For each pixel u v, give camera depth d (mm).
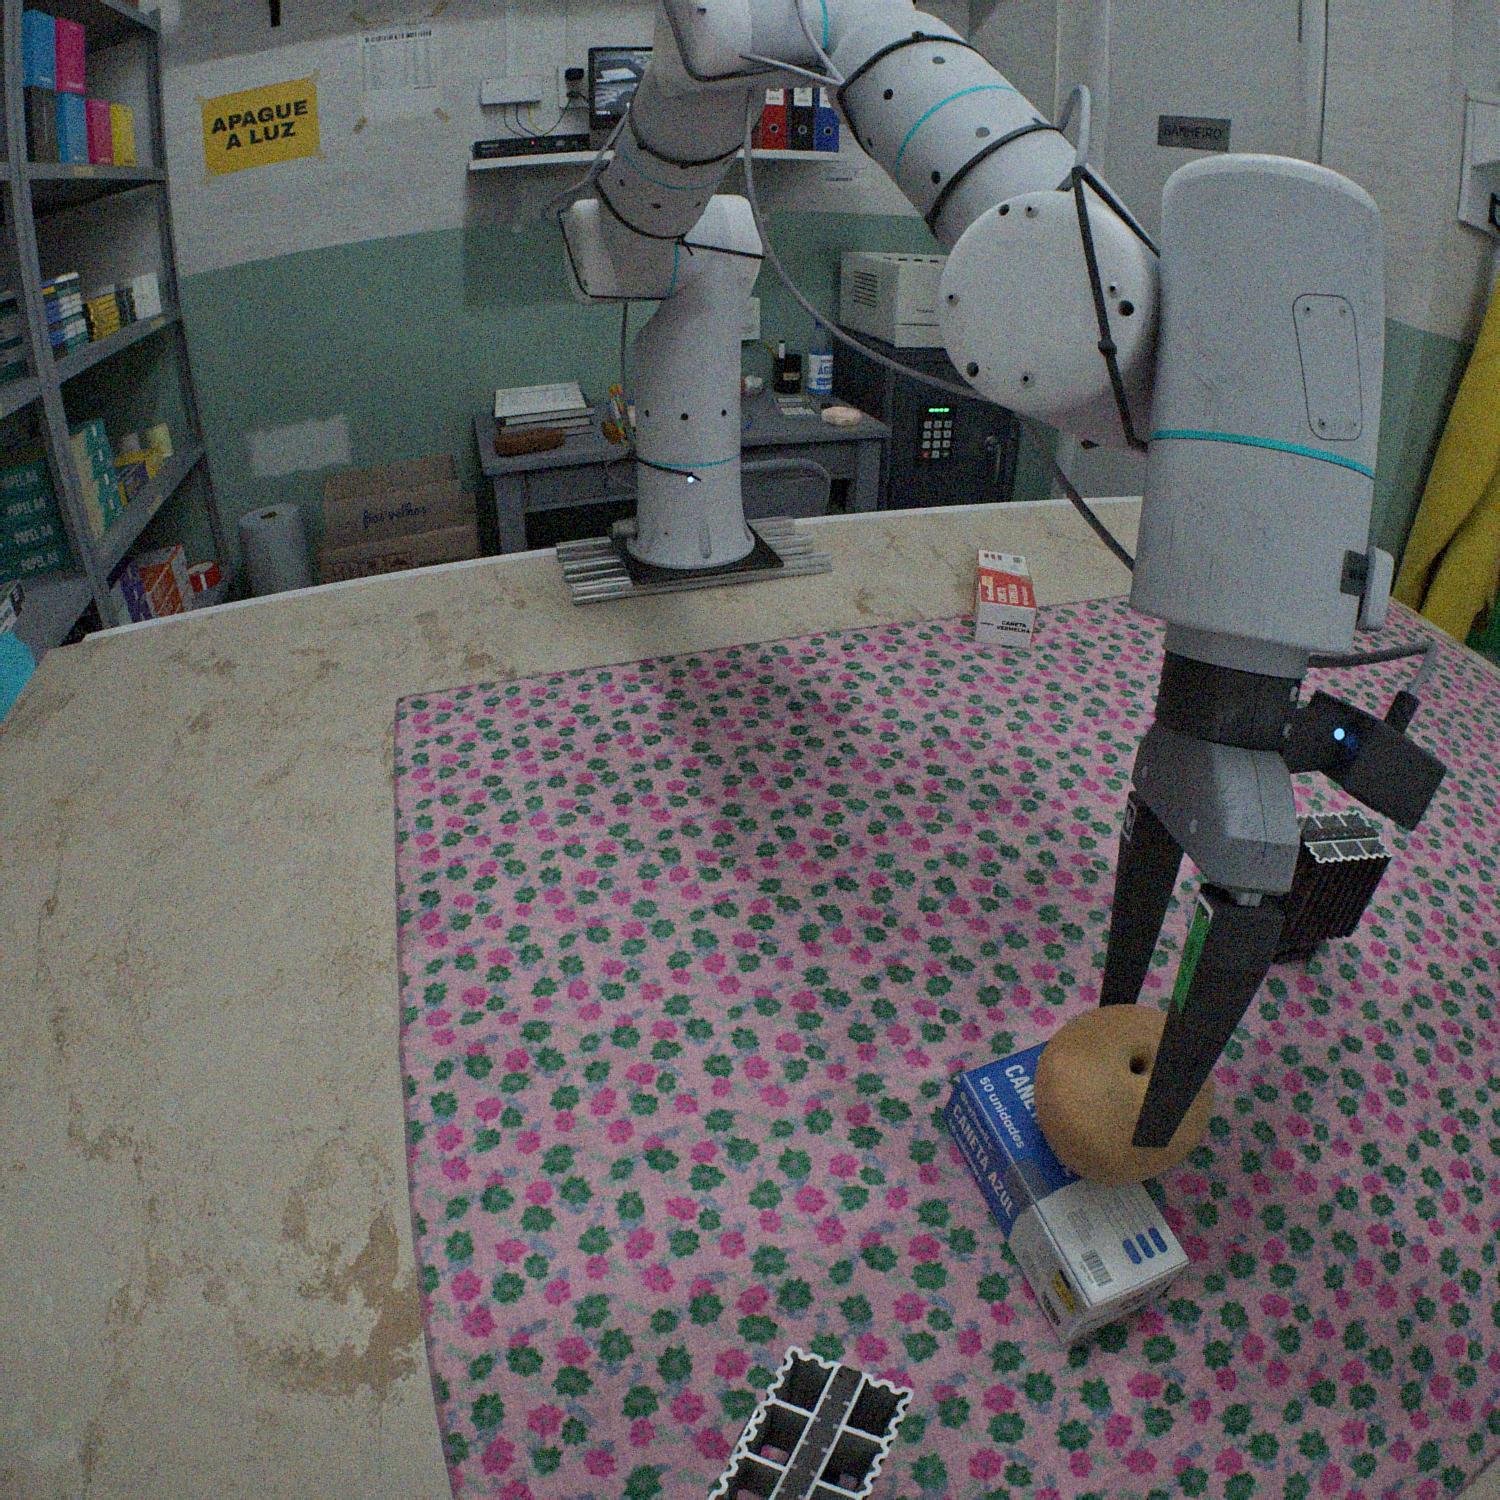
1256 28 1153
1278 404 273
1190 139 1433
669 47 525
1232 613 298
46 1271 367
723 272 897
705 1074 523
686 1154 479
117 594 1510
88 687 909
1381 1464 280
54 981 550
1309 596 287
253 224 1796
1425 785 308
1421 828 699
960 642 971
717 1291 411
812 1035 549
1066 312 324
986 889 656
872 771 777
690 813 730
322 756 795
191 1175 440
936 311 2075
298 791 751
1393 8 863
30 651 1063
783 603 1046
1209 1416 329
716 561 1066
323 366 2062
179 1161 447
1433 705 883
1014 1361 371
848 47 466
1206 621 306
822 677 906
